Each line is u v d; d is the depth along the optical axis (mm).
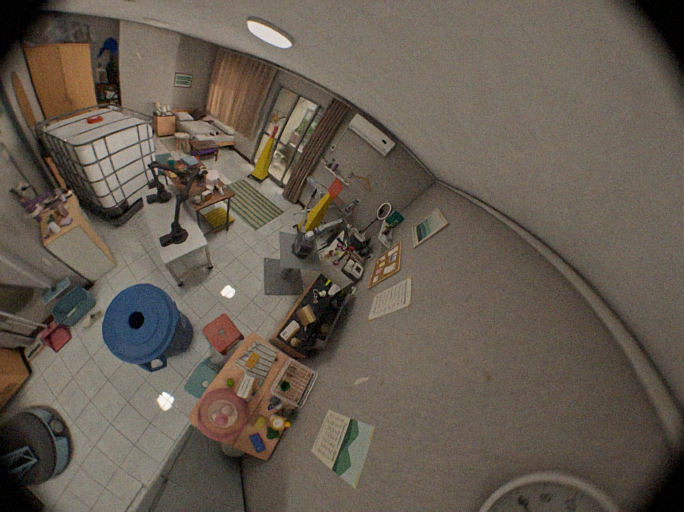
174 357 873
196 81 1506
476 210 817
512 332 290
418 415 345
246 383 638
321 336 1116
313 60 647
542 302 245
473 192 847
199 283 1399
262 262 2091
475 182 674
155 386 610
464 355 387
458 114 310
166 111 1412
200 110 2231
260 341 990
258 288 1864
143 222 1115
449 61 143
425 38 119
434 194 1752
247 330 1511
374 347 820
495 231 582
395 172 2249
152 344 497
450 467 150
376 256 2044
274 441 608
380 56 279
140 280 917
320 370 1056
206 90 1904
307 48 461
